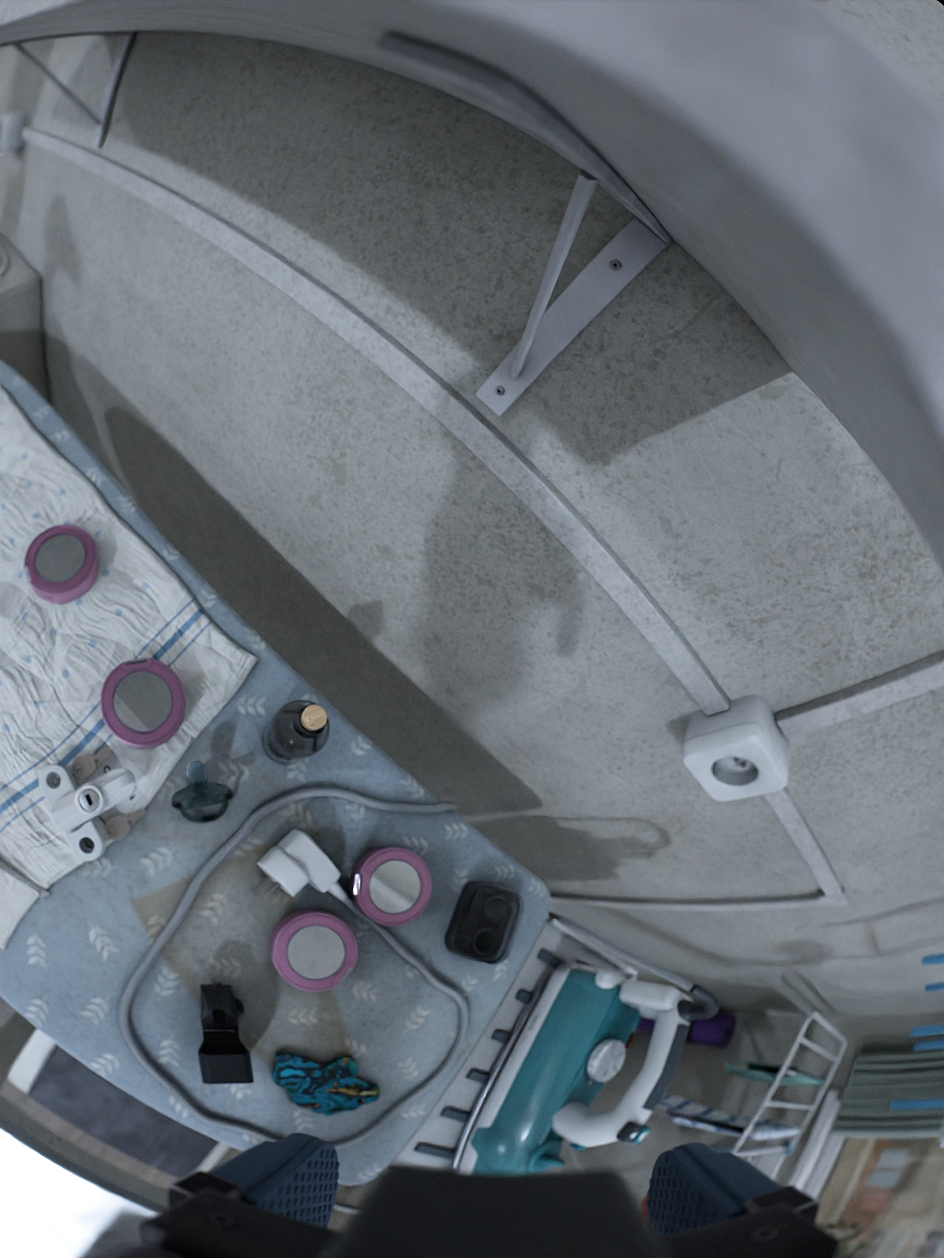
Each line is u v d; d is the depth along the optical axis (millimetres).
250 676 354
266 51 110
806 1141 405
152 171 212
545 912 408
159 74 120
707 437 213
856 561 200
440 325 247
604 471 263
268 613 634
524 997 376
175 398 422
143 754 286
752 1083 686
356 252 230
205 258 274
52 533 278
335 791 349
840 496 185
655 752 405
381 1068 273
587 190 78
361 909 311
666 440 228
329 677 663
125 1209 91
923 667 193
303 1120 222
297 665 698
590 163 53
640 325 191
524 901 402
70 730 261
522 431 273
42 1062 415
